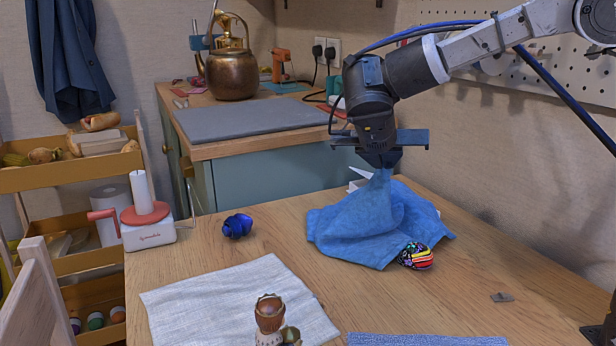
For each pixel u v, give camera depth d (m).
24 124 1.493
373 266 0.657
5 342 0.478
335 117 1.021
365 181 0.955
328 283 0.636
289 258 0.702
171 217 0.750
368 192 0.705
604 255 0.616
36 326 0.575
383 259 0.651
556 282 0.623
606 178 0.594
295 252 0.718
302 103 1.123
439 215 0.787
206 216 0.852
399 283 0.631
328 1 1.268
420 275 0.648
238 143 0.857
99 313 1.489
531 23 0.395
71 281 1.738
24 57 1.426
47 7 1.282
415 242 0.662
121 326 1.410
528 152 0.706
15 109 1.466
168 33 1.584
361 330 0.542
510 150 0.740
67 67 1.366
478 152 0.811
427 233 0.711
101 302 1.600
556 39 0.607
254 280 0.645
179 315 0.577
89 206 1.681
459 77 0.798
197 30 1.519
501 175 0.769
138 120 1.383
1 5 1.354
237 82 1.188
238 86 1.194
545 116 0.665
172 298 0.610
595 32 0.363
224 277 0.653
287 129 0.920
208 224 0.820
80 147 1.386
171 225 0.742
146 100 1.633
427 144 0.601
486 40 0.421
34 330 0.566
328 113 1.060
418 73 0.454
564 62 0.602
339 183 1.001
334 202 0.896
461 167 0.863
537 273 0.644
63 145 1.434
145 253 0.729
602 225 0.611
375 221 0.690
